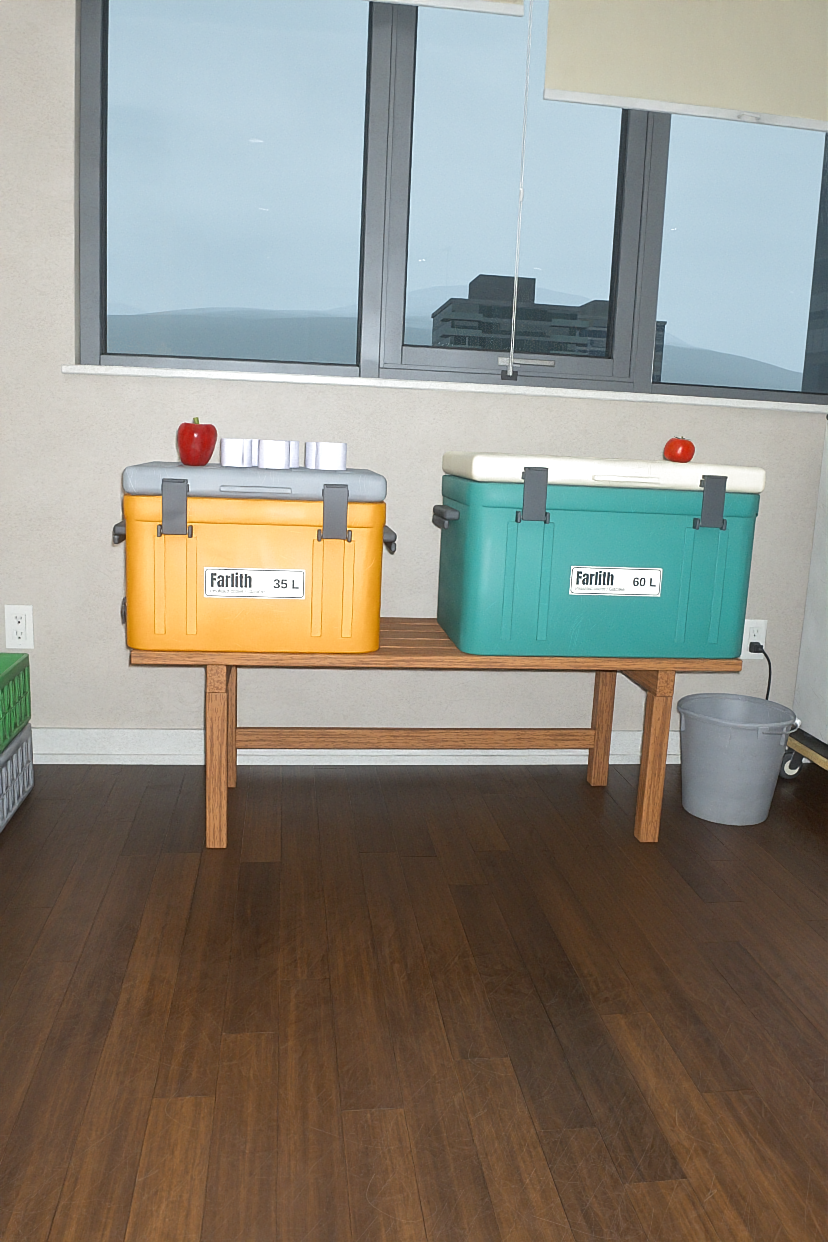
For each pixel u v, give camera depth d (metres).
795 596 2.676
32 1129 1.168
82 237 2.311
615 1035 1.424
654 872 1.992
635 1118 1.242
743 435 2.566
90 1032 1.371
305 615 1.936
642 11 2.307
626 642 2.034
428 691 2.590
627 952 1.667
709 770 2.249
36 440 2.337
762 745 2.200
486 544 1.955
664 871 1.999
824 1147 1.194
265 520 1.885
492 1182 1.122
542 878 1.945
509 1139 1.196
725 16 2.334
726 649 2.067
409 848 2.062
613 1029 1.439
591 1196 1.104
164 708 2.506
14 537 2.374
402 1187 1.108
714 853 2.098
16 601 2.405
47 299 2.277
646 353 2.545
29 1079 1.260
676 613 2.036
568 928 1.744
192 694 2.509
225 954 1.604
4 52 2.159
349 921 1.736
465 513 1.988
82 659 2.454
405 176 2.393
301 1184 1.105
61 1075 1.273
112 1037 1.363
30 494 2.359
